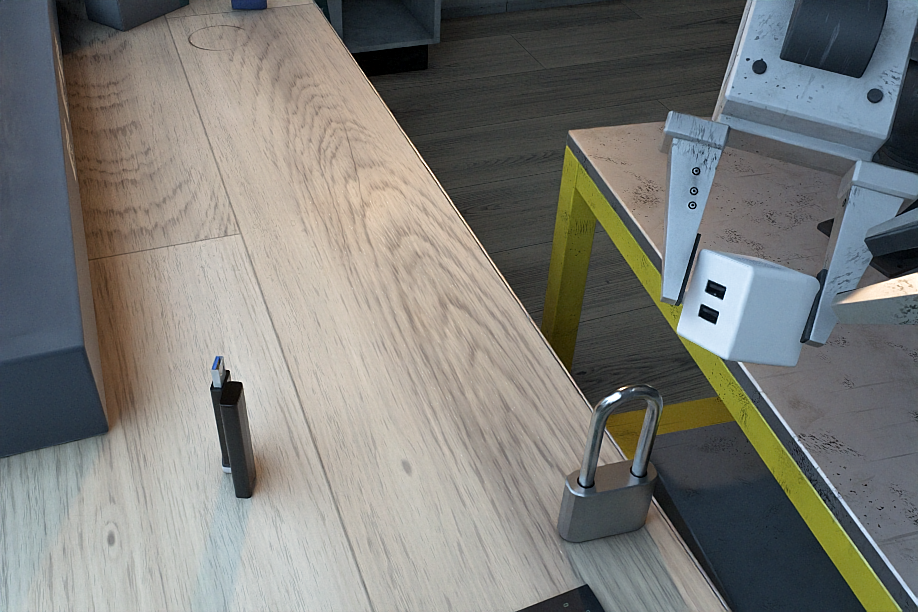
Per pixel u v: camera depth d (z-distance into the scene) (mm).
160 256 672
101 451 526
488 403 569
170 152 788
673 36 2660
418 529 493
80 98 857
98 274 652
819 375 624
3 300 519
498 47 2548
